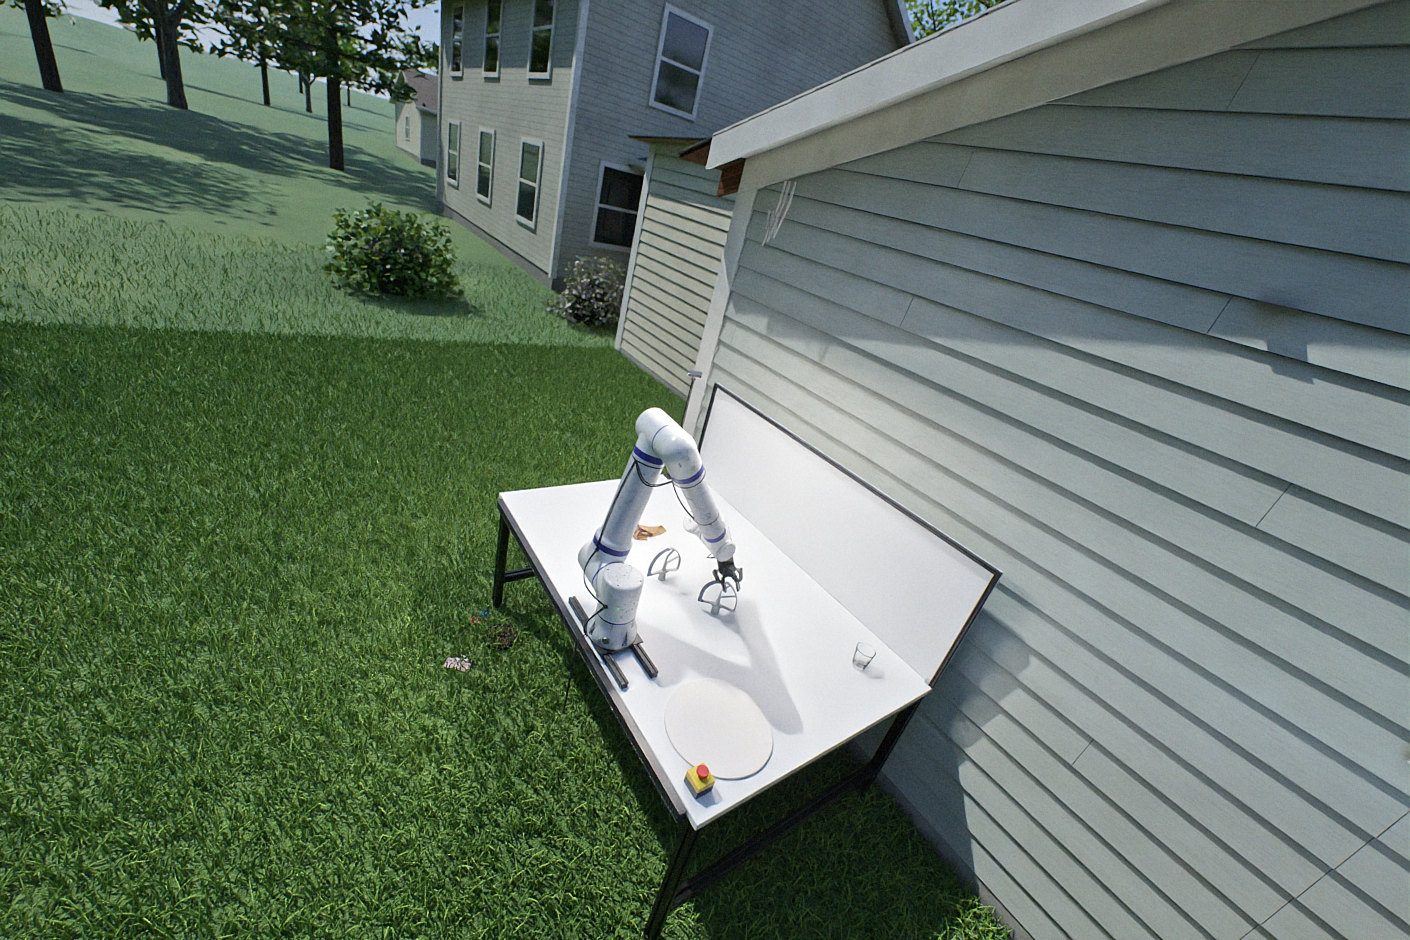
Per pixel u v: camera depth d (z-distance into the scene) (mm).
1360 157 1417
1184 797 1812
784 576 2885
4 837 1865
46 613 2552
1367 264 1427
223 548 3127
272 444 4213
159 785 2099
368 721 2481
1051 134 1960
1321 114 1462
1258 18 1529
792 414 3074
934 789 2543
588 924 1977
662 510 3182
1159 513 1805
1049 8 1701
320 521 3571
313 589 3066
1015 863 2276
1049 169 1978
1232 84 1590
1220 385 1660
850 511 2695
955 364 2309
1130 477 1865
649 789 2522
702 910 2147
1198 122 1658
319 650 2721
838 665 2395
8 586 2652
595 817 2360
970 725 2390
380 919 1900
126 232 7876
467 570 3483
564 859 2193
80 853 1873
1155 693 1859
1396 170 1372
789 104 2550
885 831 2568
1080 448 1976
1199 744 1773
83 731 2201
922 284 2391
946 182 2268
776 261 3069
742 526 3230
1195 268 1685
